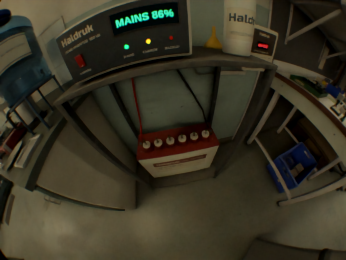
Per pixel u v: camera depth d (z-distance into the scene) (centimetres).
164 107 66.3
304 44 35.1
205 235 52.9
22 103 18.2
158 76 51.2
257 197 65.7
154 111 67.2
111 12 9.1
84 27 9.2
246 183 77.0
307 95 31.8
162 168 70.0
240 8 12.5
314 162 50.7
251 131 109.5
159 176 82.3
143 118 69.7
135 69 16.4
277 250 18.0
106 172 51.1
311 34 26.5
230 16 15.3
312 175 52.1
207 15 31.6
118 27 11.2
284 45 39.6
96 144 28.6
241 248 39.3
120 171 67.1
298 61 47.2
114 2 21.3
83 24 8.7
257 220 52.0
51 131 22.1
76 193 26.1
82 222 53.3
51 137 21.2
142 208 71.1
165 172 76.9
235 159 95.7
